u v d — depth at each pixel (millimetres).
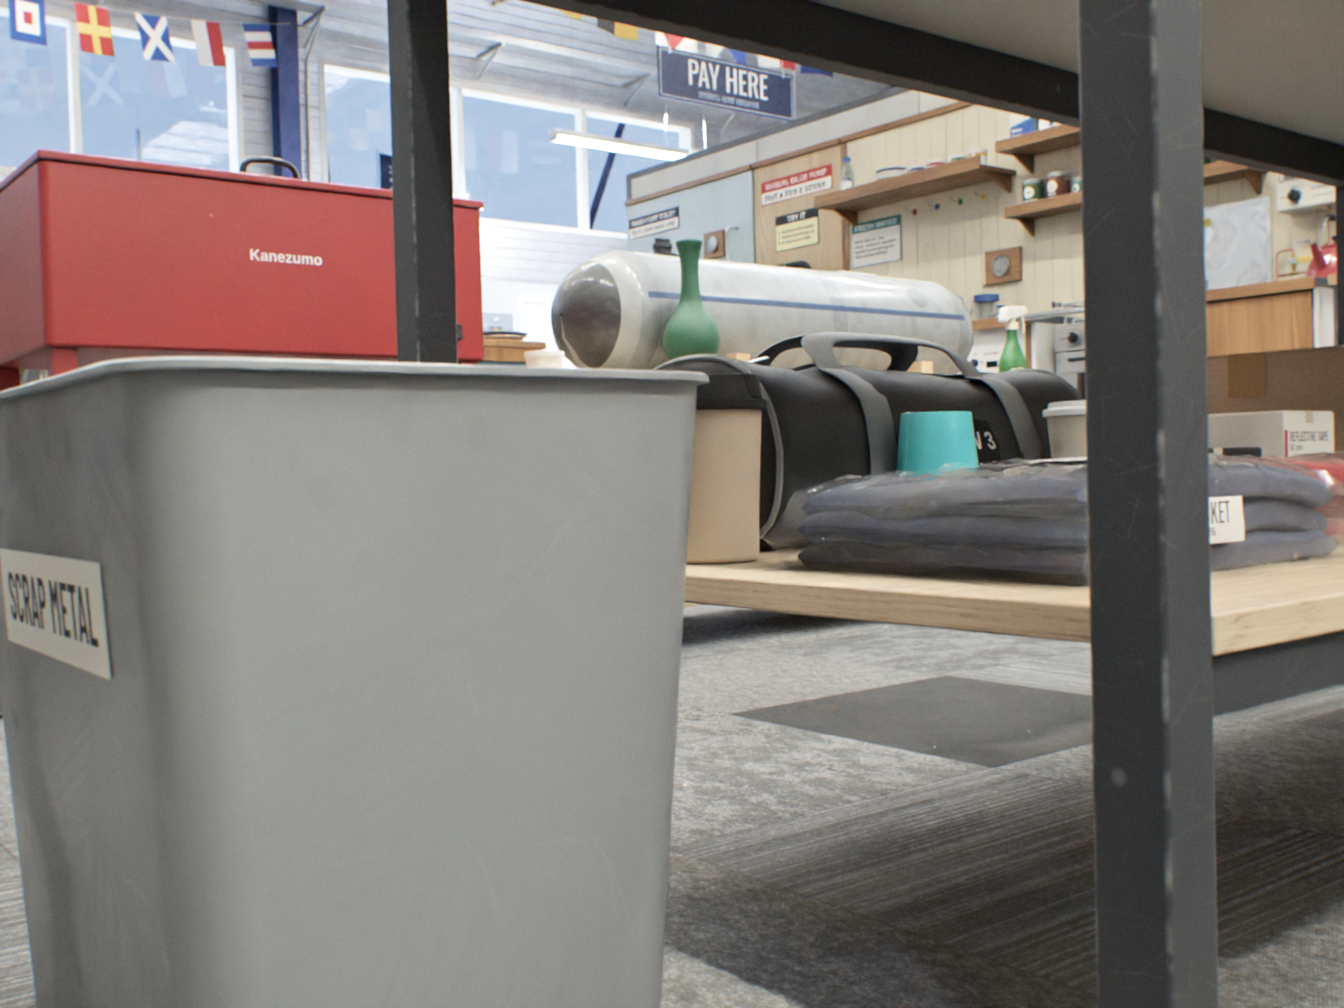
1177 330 589
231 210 2139
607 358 2828
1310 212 4563
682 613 666
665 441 642
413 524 561
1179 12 590
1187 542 594
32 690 685
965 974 963
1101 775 612
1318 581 746
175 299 2085
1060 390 1349
